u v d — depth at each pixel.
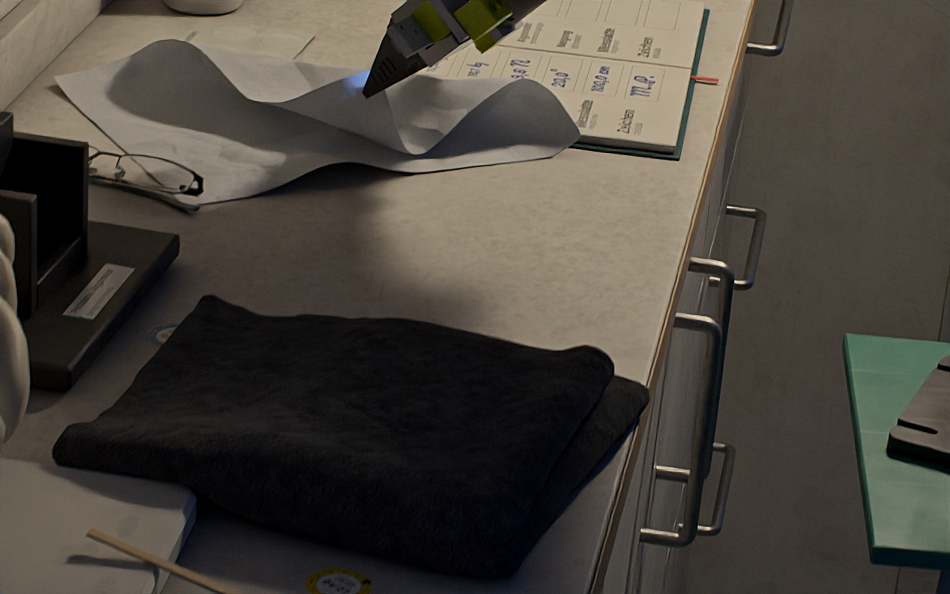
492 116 1.678
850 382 1.590
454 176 1.617
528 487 1.206
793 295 2.560
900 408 1.560
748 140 2.502
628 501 1.557
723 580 2.705
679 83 1.772
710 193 2.009
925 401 1.549
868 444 1.515
